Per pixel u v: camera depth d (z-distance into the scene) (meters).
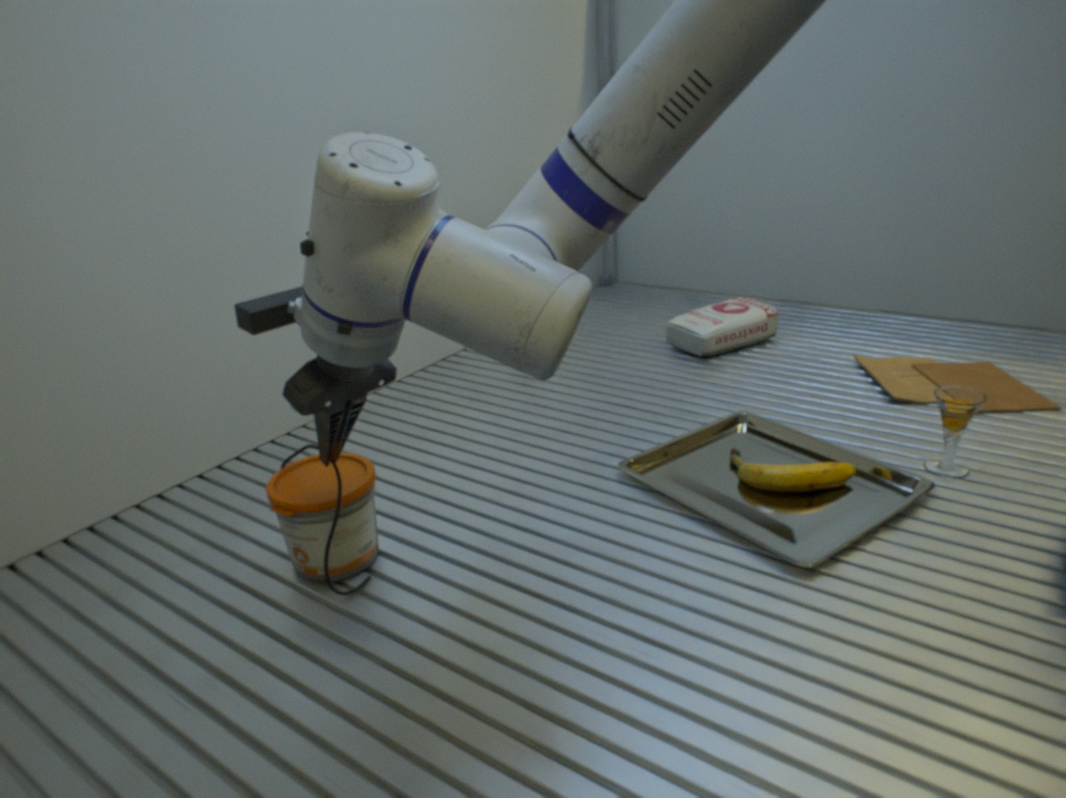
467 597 0.845
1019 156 1.459
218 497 1.093
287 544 0.879
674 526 0.956
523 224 0.695
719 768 0.633
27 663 0.805
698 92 0.637
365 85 1.287
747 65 0.630
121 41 0.956
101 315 0.999
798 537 0.911
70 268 0.957
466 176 1.542
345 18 1.228
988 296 1.576
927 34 1.474
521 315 0.599
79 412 0.999
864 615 0.779
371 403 1.387
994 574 0.827
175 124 1.032
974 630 0.749
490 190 1.613
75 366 0.984
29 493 0.966
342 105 1.255
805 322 1.670
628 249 2.039
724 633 0.766
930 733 0.638
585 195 0.689
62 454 0.991
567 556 0.906
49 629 0.839
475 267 0.601
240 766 0.649
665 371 1.447
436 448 1.198
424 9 1.365
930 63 1.488
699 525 0.951
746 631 0.777
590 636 0.774
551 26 1.682
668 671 0.723
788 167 1.718
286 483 0.883
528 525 0.975
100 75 0.944
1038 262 1.503
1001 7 1.393
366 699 0.712
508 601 0.834
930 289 1.637
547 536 0.952
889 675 0.701
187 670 0.763
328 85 1.225
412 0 1.338
